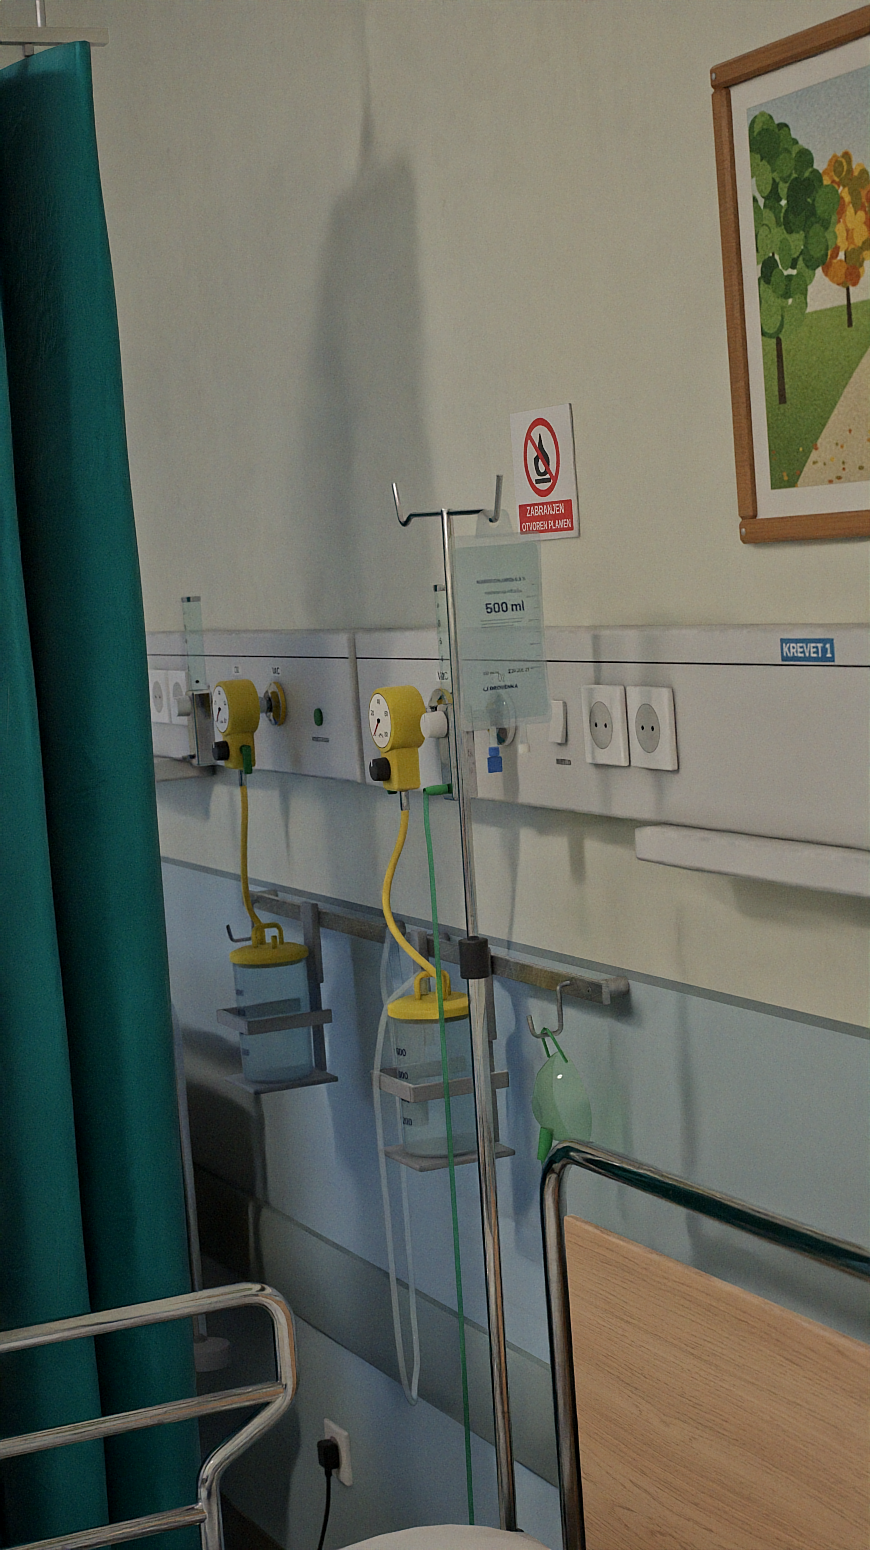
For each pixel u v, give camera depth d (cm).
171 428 406.0
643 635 256.6
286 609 367.6
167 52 390.2
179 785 420.4
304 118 343.0
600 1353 262.5
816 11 230.3
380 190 322.5
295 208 349.1
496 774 291.4
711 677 245.2
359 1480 376.6
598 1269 261.0
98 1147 309.2
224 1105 415.9
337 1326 372.0
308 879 370.5
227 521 386.5
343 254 335.5
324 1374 385.6
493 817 310.8
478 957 264.7
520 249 288.8
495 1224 268.5
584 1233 263.1
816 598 240.5
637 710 257.4
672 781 254.2
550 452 286.2
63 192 297.0
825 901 244.4
